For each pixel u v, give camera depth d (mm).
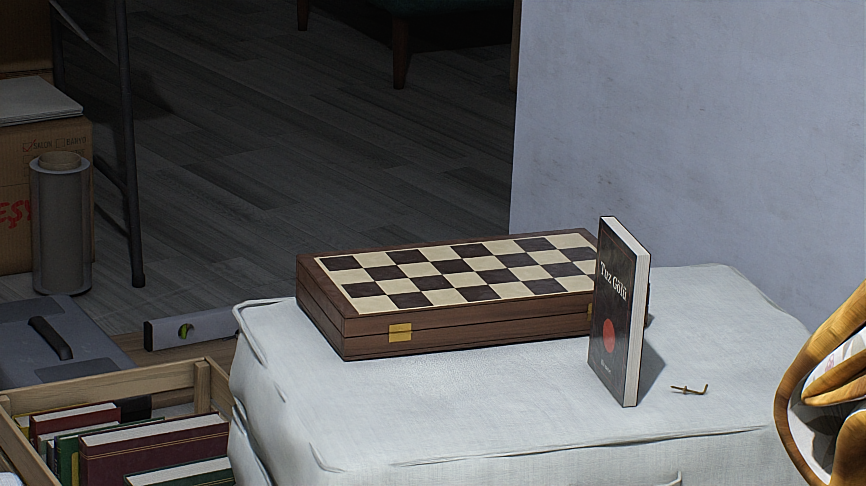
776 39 2868
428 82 5613
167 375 3324
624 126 3142
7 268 4239
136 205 4155
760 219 2957
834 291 2873
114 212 4606
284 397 2478
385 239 4522
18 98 4281
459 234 4568
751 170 2953
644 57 3080
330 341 2588
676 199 3084
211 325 3902
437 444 2361
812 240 2887
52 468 3078
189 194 4732
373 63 5758
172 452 3030
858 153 2792
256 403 2573
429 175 4919
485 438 2378
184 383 3343
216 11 6192
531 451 2378
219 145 5058
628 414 2452
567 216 3286
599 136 3191
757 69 2907
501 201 4774
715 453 2456
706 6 2960
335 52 5843
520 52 3299
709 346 2646
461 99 5484
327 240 4502
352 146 5092
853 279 2842
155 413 3690
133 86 5471
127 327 4031
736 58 2934
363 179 4874
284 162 4962
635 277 2407
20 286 4197
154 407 3702
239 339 2702
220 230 4531
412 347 2568
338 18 6176
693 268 2900
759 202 2953
